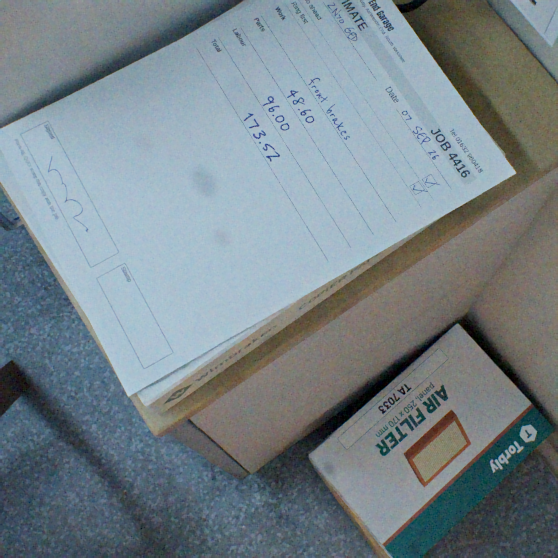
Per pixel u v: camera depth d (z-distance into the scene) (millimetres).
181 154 613
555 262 904
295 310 601
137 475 1363
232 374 617
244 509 1348
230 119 622
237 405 728
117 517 1342
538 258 937
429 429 1191
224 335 571
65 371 1414
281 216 599
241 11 650
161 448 1376
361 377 1121
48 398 1400
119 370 563
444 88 631
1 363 1418
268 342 624
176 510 1346
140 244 591
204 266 587
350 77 634
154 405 571
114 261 587
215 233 594
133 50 644
